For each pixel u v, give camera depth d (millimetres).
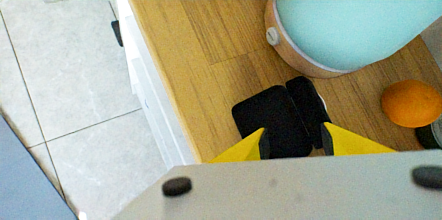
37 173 675
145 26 221
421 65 320
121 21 427
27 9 790
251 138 132
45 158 699
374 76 290
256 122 201
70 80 772
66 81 768
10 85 721
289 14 211
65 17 818
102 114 774
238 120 209
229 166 60
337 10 179
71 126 740
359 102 272
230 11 253
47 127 721
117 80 815
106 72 811
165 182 51
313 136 196
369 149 87
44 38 782
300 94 198
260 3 267
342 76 275
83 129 747
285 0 212
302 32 208
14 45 752
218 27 244
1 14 764
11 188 649
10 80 724
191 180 51
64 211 670
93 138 749
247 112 204
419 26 179
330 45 200
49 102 739
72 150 724
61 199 675
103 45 831
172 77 216
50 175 692
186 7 239
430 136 266
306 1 191
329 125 139
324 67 230
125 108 799
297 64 242
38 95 735
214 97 223
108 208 713
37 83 743
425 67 322
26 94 727
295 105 200
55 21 806
